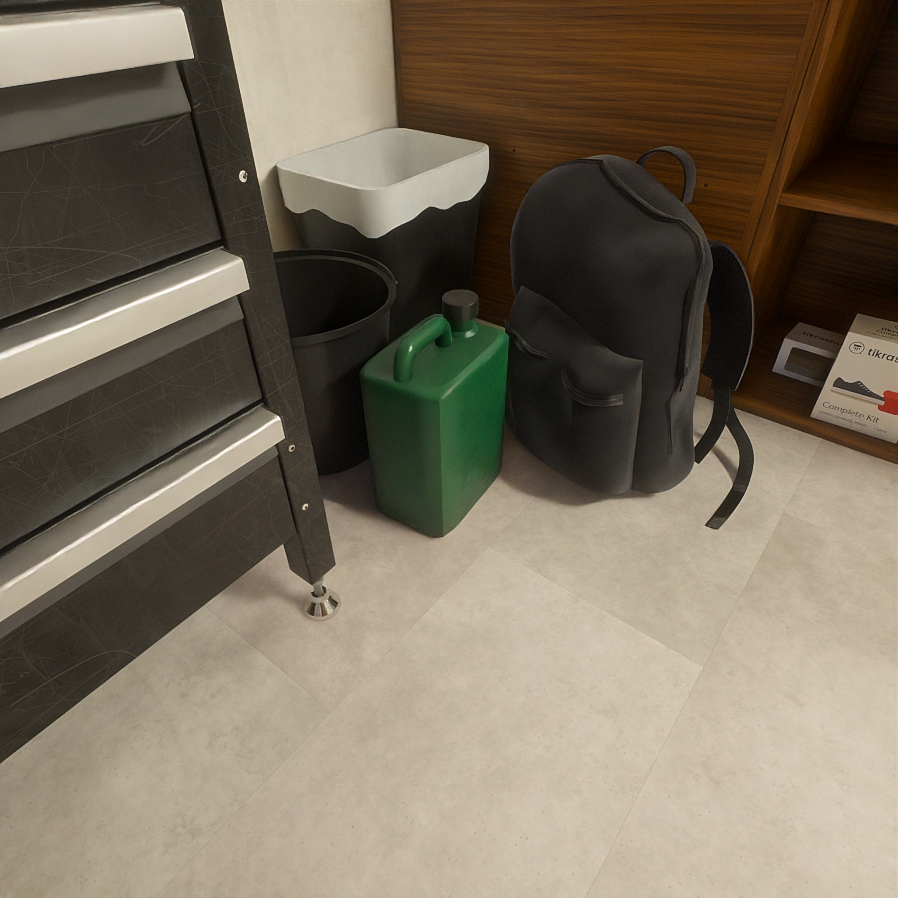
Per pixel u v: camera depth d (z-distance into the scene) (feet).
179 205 1.379
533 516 2.963
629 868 1.860
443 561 2.762
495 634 2.473
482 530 2.899
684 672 2.337
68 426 1.376
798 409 3.487
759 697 2.259
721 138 2.932
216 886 1.844
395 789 2.038
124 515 1.479
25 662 1.523
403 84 3.853
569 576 2.687
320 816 1.981
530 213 2.927
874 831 1.929
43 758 2.138
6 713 1.538
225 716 2.236
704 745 2.131
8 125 1.076
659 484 2.893
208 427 1.679
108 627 1.678
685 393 2.798
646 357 2.631
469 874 1.854
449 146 3.727
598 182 2.843
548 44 3.198
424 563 2.755
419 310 3.693
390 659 2.397
